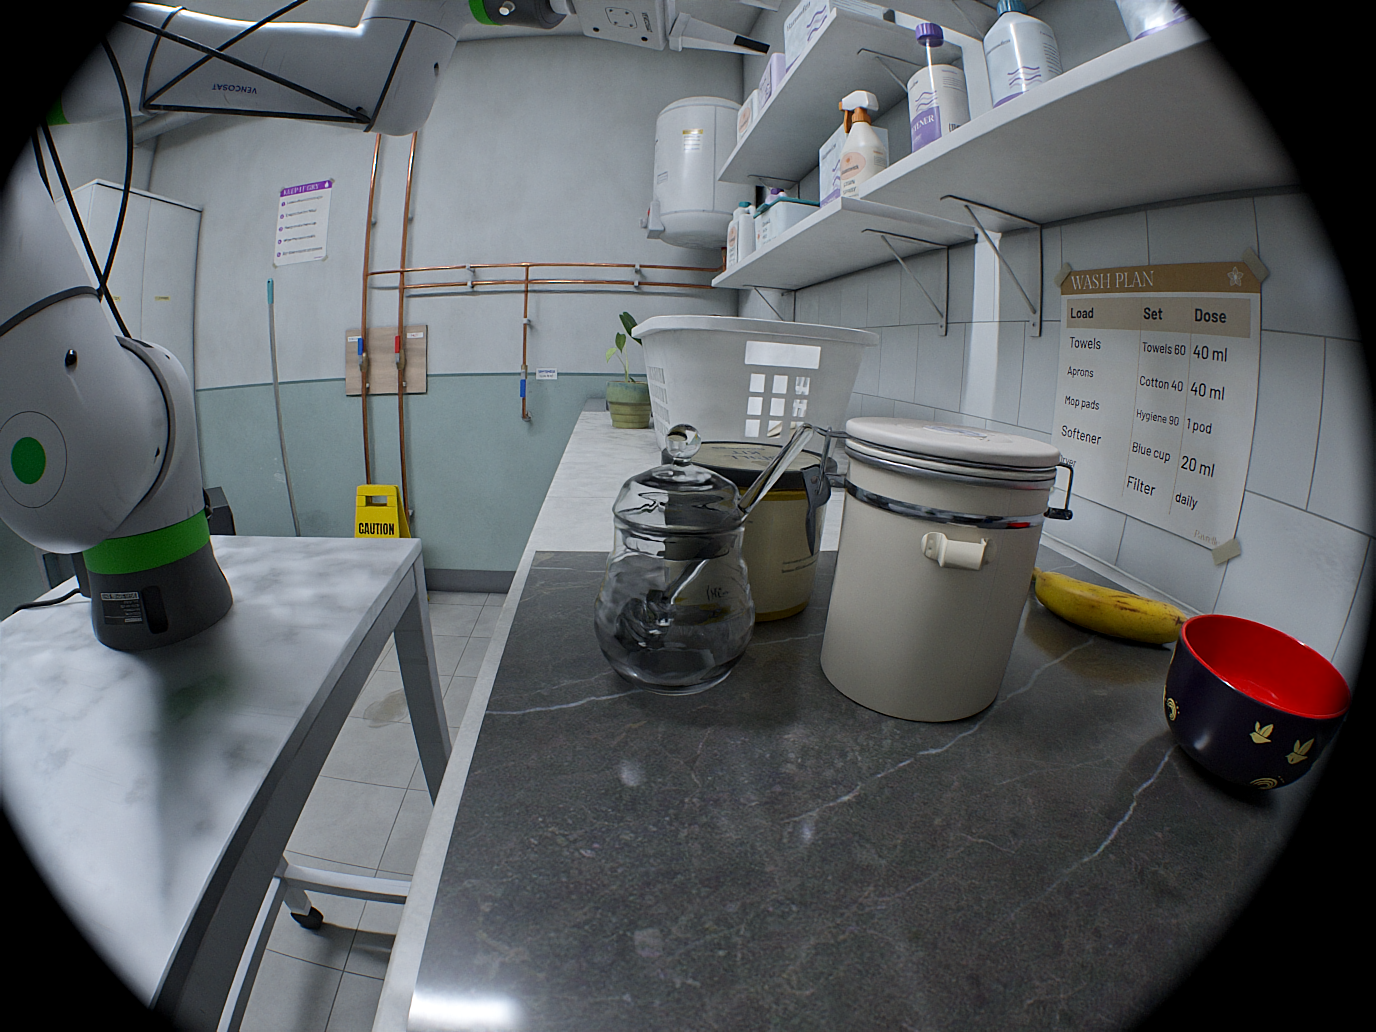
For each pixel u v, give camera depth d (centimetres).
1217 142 20.3
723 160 170.6
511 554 251.4
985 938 12.5
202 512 38.0
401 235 210.0
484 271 218.5
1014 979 10.5
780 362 117.6
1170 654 29.1
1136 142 26.9
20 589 124.0
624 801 21.1
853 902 15.4
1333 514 20.0
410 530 244.1
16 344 12.8
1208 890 10.2
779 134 114.2
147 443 22.4
